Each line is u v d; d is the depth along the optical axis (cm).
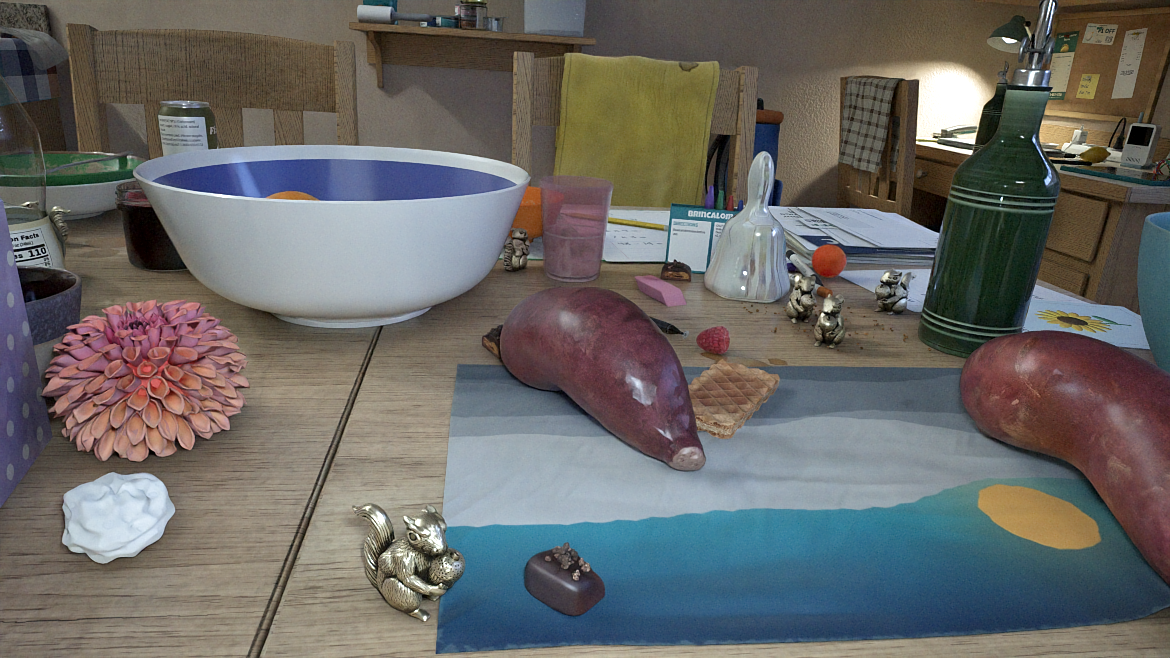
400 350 52.4
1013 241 54.0
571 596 27.8
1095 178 175.9
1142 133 203.9
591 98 111.9
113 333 36.7
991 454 42.6
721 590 30.1
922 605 30.0
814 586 30.7
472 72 246.7
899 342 60.2
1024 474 40.6
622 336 38.6
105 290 60.8
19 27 223.6
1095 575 32.5
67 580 28.5
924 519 35.9
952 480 39.6
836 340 57.9
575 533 33.2
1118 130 231.5
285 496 34.7
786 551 32.8
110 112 236.7
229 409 39.7
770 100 262.9
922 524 35.5
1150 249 47.9
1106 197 168.6
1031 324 66.4
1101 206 171.2
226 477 35.9
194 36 107.9
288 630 26.8
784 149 269.7
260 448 38.7
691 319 62.6
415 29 220.4
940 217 283.8
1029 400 36.8
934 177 234.6
